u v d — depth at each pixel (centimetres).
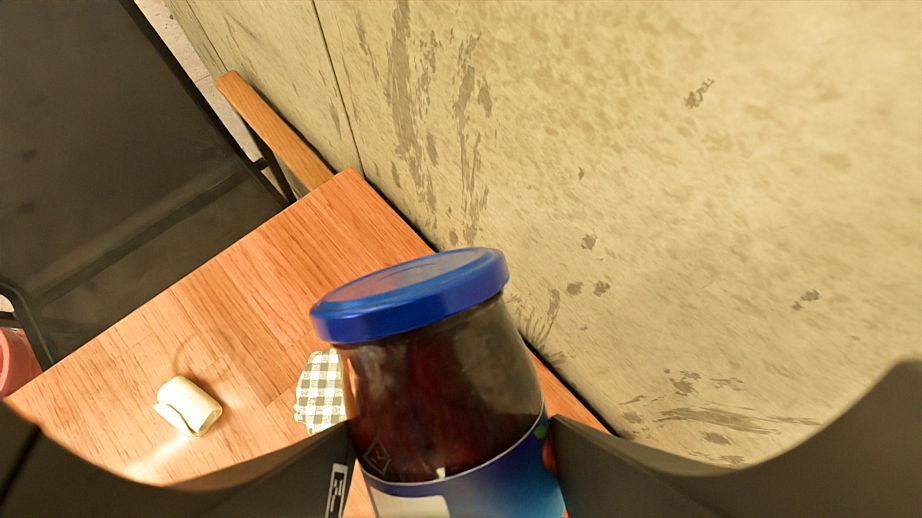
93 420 39.9
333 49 36.3
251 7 46.4
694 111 14.9
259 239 48.1
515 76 20.8
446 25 22.4
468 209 35.8
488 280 11.4
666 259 20.9
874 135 11.4
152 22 164.8
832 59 11.1
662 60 14.6
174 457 38.9
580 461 10.7
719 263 18.4
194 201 86.2
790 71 11.9
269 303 45.1
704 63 13.6
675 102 15.2
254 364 42.5
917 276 12.8
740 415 24.5
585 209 23.3
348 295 12.2
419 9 23.4
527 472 11.6
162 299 44.8
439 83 26.6
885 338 14.8
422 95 29.3
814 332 16.9
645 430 36.9
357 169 55.8
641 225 20.7
